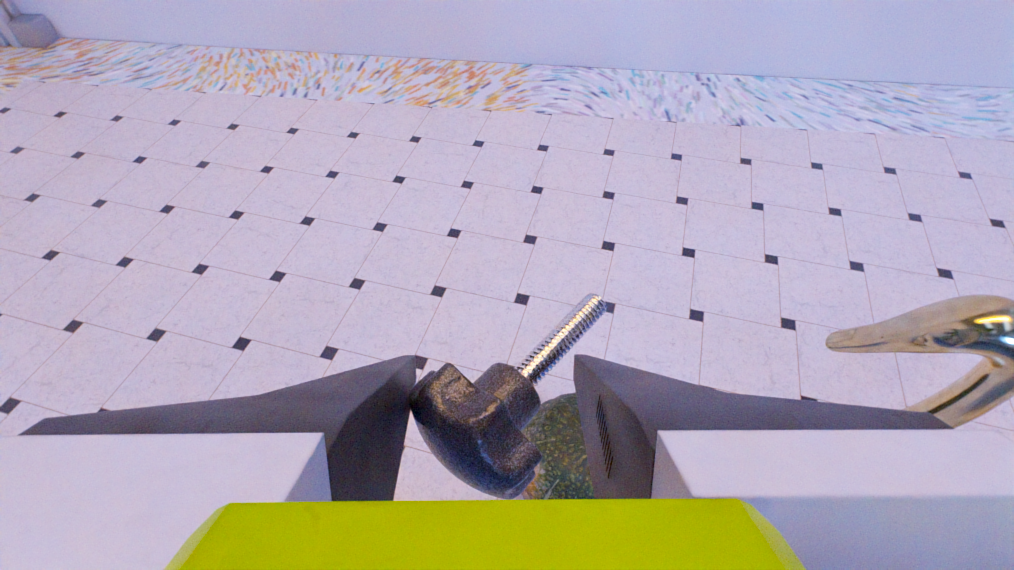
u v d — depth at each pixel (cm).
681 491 5.1
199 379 33.0
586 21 54.2
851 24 51.4
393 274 38.5
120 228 41.8
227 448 5.5
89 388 32.7
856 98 53.3
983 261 38.7
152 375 33.3
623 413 7.3
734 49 54.5
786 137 48.7
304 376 33.1
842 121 50.8
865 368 33.0
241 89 55.7
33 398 32.3
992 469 5.2
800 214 42.1
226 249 40.2
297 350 34.3
